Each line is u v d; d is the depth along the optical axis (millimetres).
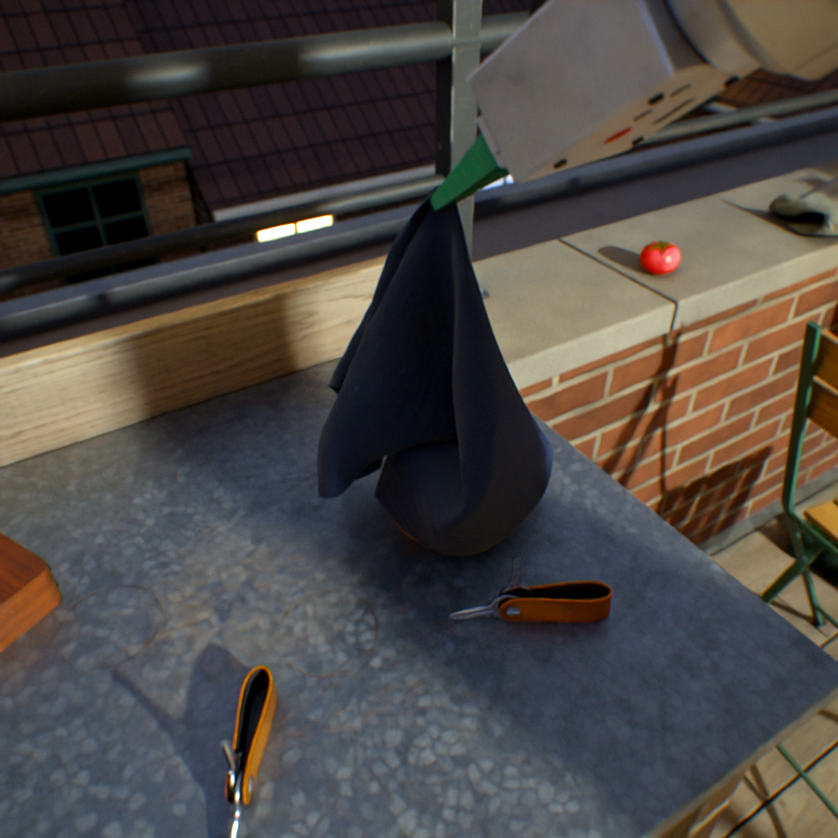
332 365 737
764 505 1708
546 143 297
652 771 406
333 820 386
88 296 2532
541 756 413
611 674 455
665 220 1284
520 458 488
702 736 422
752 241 1212
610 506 573
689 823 559
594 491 587
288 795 396
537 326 992
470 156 362
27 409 600
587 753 414
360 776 405
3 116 650
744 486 1584
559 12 271
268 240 2893
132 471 610
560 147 294
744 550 1698
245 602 501
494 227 3213
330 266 2910
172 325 630
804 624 1531
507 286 1086
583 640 475
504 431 456
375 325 439
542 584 512
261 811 390
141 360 632
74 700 442
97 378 619
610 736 422
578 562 528
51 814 388
